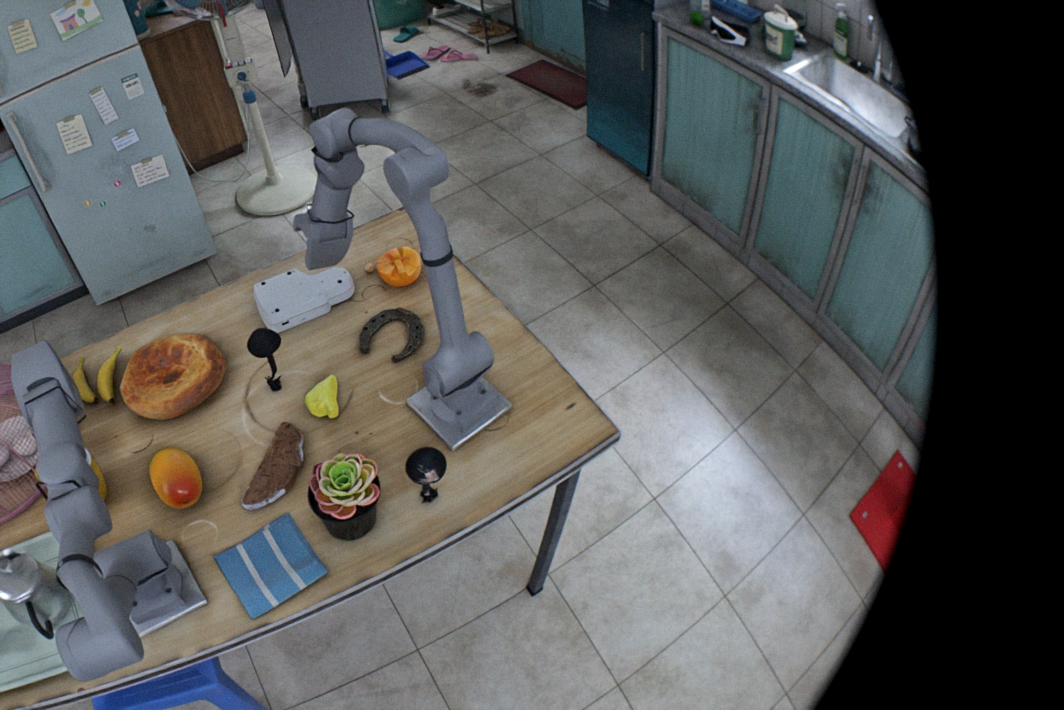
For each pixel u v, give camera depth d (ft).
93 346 5.075
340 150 3.525
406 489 3.444
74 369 4.948
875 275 3.957
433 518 3.261
